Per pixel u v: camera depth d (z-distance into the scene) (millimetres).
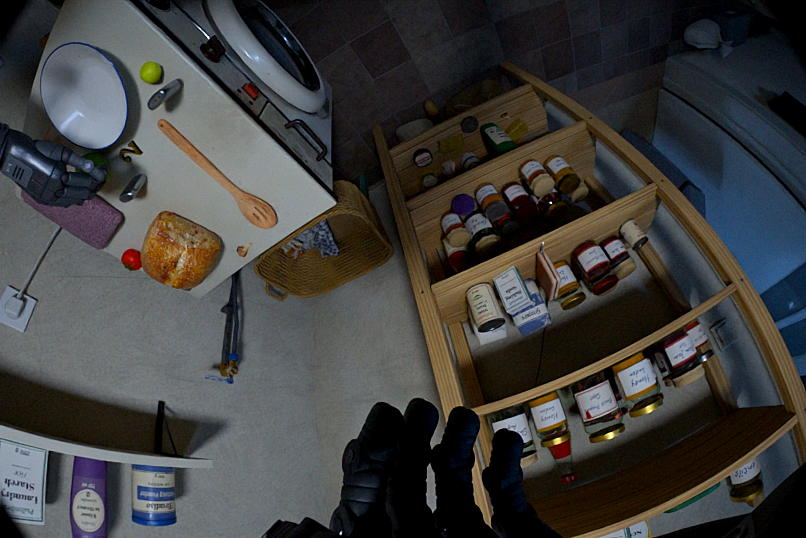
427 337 614
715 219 1097
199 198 432
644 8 677
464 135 1019
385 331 1051
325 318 1234
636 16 725
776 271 651
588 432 571
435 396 843
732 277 309
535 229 934
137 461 289
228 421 671
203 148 358
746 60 559
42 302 305
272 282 1024
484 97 1035
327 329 1198
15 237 258
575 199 782
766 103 470
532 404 535
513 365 771
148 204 402
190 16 271
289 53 650
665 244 655
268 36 596
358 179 1462
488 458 632
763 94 482
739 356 396
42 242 328
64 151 163
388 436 81
